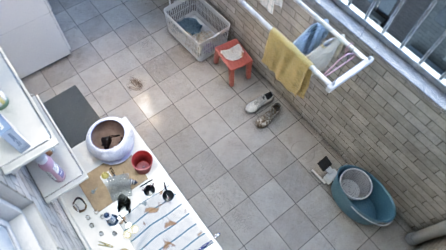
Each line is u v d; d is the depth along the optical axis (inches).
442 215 89.55
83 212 69.47
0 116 43.45
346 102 96.45
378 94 85.10
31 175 60.13
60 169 58.11
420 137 81.58
